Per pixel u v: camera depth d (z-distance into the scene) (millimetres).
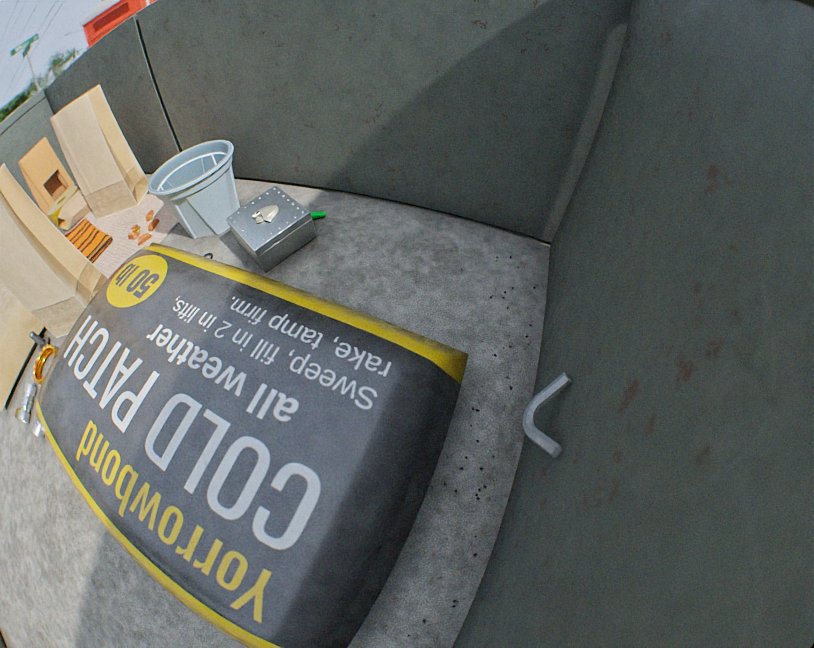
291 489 196
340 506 195
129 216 522
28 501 202
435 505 262
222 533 175
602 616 71
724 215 78
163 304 286
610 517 106
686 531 58
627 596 66
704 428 72
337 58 318
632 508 94
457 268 415
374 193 494
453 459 286
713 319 81
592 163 285
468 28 244
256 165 520
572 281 290
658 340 120
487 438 296
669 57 105
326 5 255
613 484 117
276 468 203
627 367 144
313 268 418
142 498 179
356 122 395
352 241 445
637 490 97
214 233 464
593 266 238
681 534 60
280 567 167
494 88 295
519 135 332
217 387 235
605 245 218
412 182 451
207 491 190
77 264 322
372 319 308
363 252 433
